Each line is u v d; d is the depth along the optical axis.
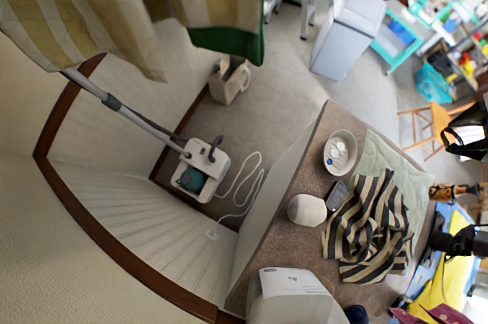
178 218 0.779
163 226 0.594
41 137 0.323
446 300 0.259
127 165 0.884
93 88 0.261
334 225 0.328
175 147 0.770
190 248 0.549
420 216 0.331
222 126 1.321
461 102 1.469
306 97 1.370
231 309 0.303
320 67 1.307
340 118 0.377
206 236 0.750
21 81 0.193
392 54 1.230
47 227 0.193
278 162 0.929
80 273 0.178
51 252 0.161
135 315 0.182
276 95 1.369
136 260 0.307
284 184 0.460
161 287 0.275
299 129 1.318
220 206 1.220
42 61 0.109
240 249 0.604
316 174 0.354
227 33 0.622
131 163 0.914
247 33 0.604
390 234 0.318
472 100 1.510
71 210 0.285
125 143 0.793
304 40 1.494
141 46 0.121
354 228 0.323
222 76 1.226
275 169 0.900
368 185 0.317
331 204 0.327
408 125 1.346
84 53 0.153
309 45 1.486
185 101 1.165
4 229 0.101
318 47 1.163
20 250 0.108
